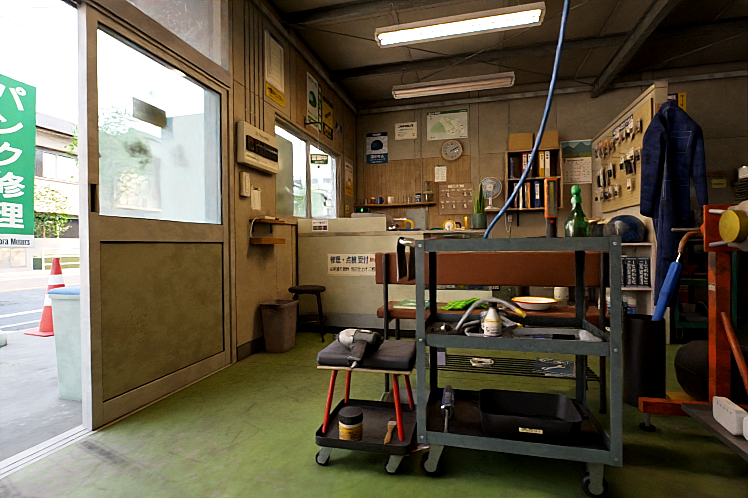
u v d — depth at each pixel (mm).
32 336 3371
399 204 4858
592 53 3913
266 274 2946
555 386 2061
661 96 2862
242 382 2179
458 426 1343
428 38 2997
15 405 1881
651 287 2917
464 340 1209
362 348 1300
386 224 3357
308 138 3820
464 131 4838
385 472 1299
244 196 2673
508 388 2042
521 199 4440
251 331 2740
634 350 1785
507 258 1832
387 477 1271
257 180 2836
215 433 1584
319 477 1275
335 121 4445
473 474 1281
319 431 1373
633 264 2977
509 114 4700
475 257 1870
